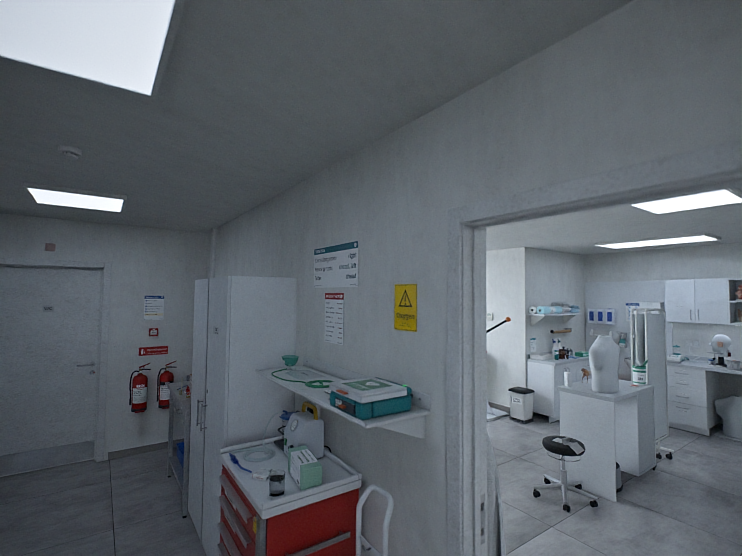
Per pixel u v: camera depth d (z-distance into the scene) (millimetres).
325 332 2238
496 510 1737
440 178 1519
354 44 1160
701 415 5032
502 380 6108
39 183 2683
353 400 1426
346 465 1914
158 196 3013
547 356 5706
